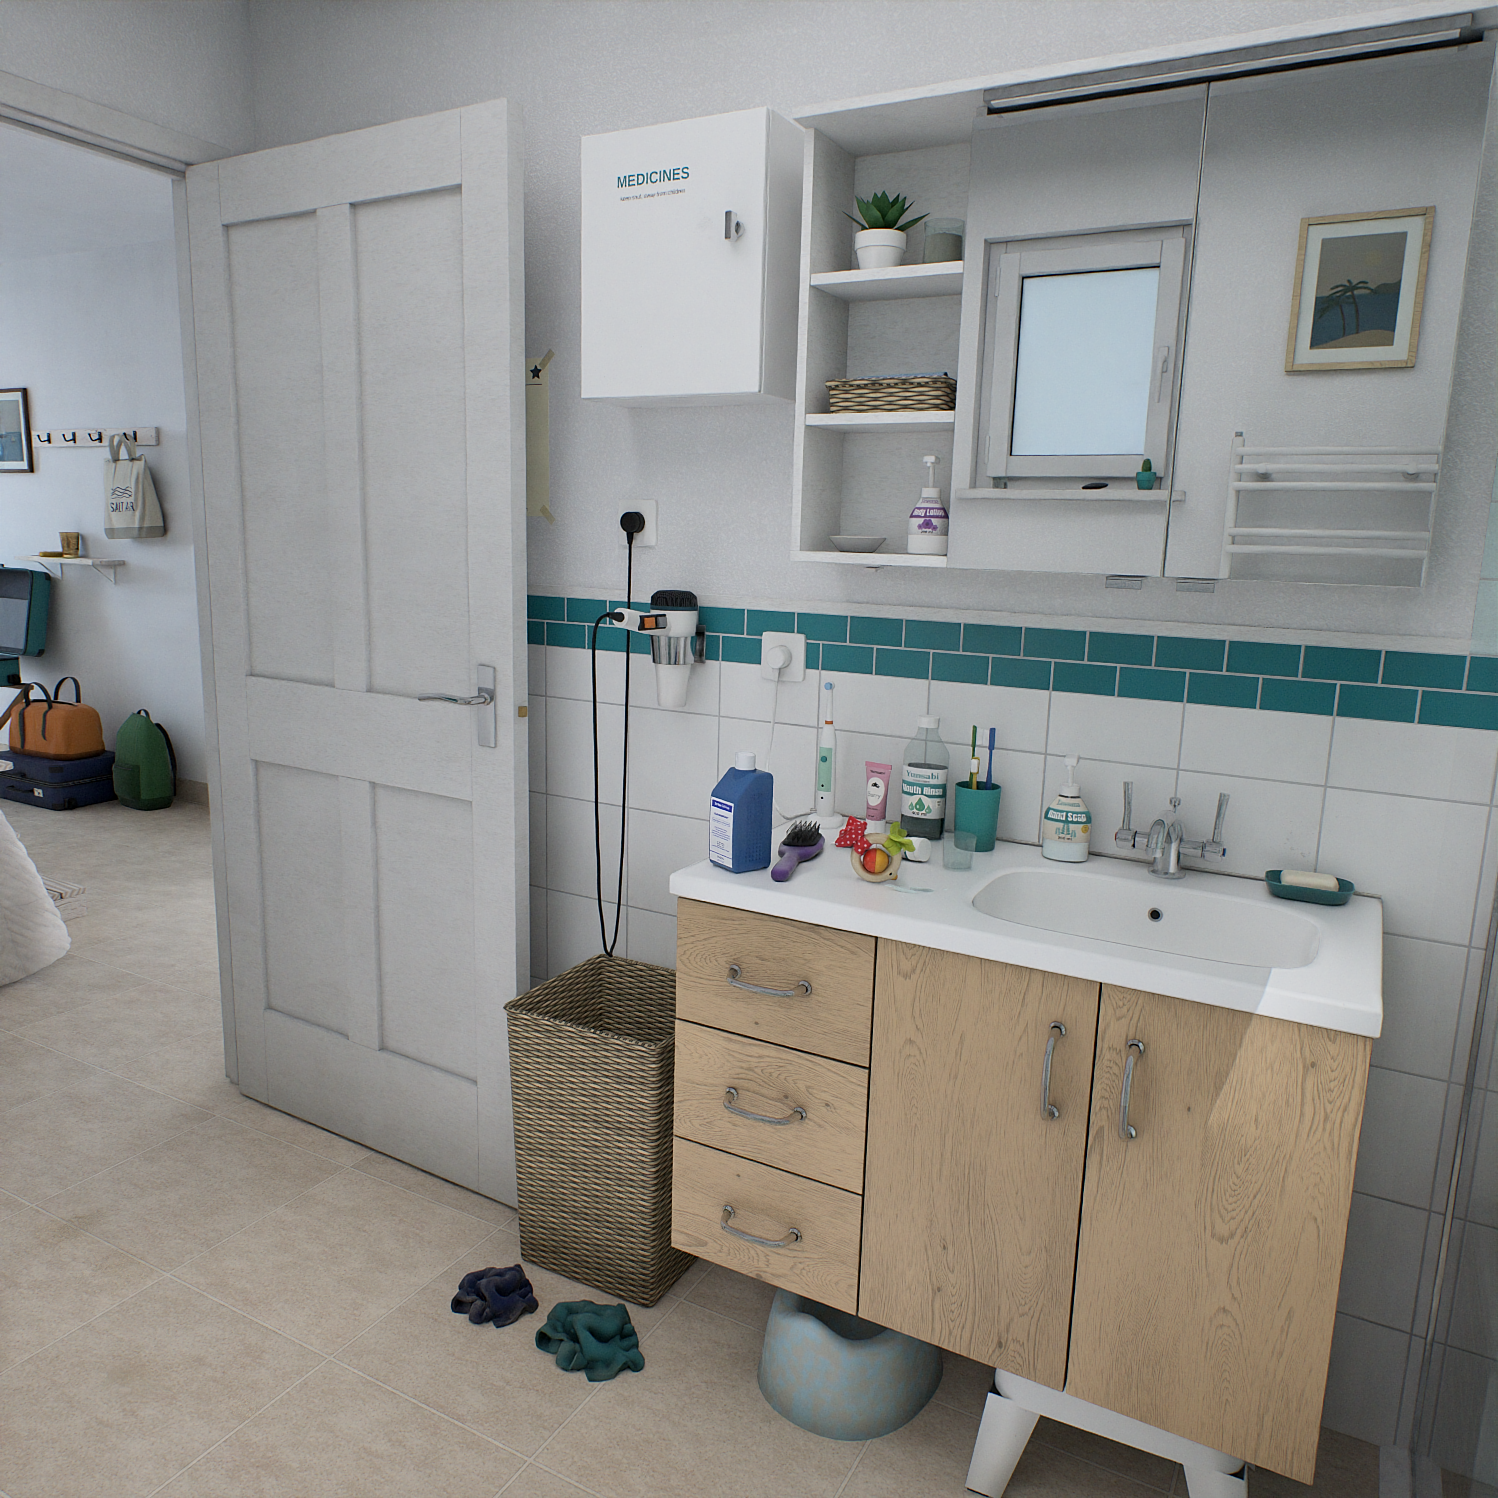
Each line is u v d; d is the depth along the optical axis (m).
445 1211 2.260
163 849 4.650
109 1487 1.597
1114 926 1.680
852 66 1.812
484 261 1.960
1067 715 1.794
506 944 2.170
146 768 5.202
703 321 1.839
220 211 2.280
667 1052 1.910
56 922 3.326
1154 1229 1.389
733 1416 1.757
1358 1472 1.685
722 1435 1.720
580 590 2.207
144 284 5.040
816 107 1.642
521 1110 2.044
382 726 2.257
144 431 5.157
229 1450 1.666
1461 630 1.533
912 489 1.861
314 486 2.277
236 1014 2.647
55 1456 1.647
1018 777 1.847
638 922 2.259
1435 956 1.599
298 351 2.244
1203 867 1.730
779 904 1.561
